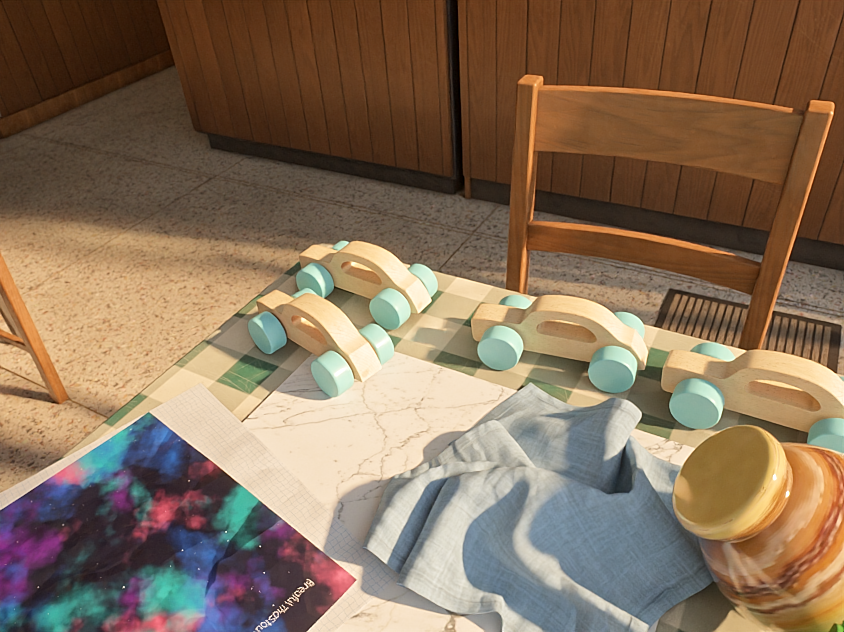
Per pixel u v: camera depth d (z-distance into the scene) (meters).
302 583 0.481
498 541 0.464
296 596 0.473
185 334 1.997
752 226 2.007
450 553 0.467
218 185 2.770
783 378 0.523
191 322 2.041
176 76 3.971
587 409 0.566
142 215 2.616
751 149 0.868
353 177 2.726
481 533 0.480
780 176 0.859
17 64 3.366
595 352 0.606
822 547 0.366
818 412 0.524
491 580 0.470
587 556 0.463
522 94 0.955
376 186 2.647
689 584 0.452
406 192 2.587
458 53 2.224
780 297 1.906
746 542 0.389
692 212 2.076
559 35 1.974
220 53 2.656
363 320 0.722
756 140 0.859
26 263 2.401
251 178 2.797
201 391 0.654
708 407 0.547
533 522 0.456
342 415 0.609
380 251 0.707
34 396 1.835
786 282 1.958
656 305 1.923
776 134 0.841
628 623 0.408
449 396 0.617
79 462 0.593
